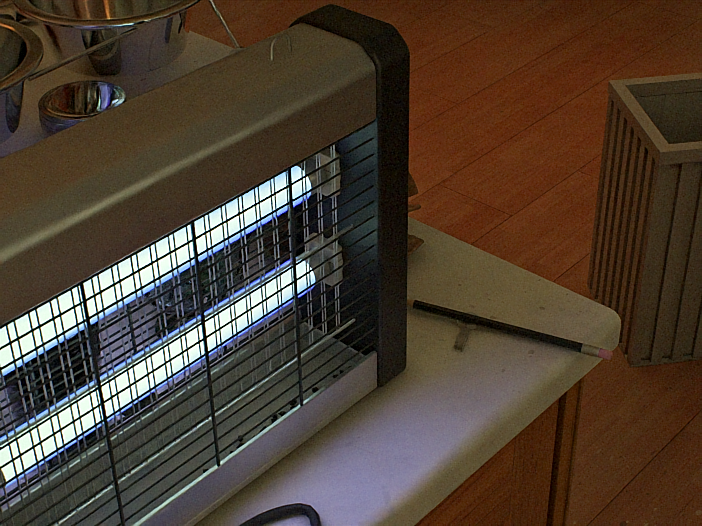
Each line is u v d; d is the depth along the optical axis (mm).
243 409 865
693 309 2129
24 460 698
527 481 1013
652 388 2125
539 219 2574
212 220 752
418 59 3218
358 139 790
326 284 884
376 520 796
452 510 926
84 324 675
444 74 3143
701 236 2028
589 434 2033
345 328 892
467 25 3389
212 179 677
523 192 2663
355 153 799
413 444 850
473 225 2559
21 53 974
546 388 912
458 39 3315
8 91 909
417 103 3014
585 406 2090
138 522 747
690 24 3365
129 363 715
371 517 796
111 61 1032
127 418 813
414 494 818
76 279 628
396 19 3432
